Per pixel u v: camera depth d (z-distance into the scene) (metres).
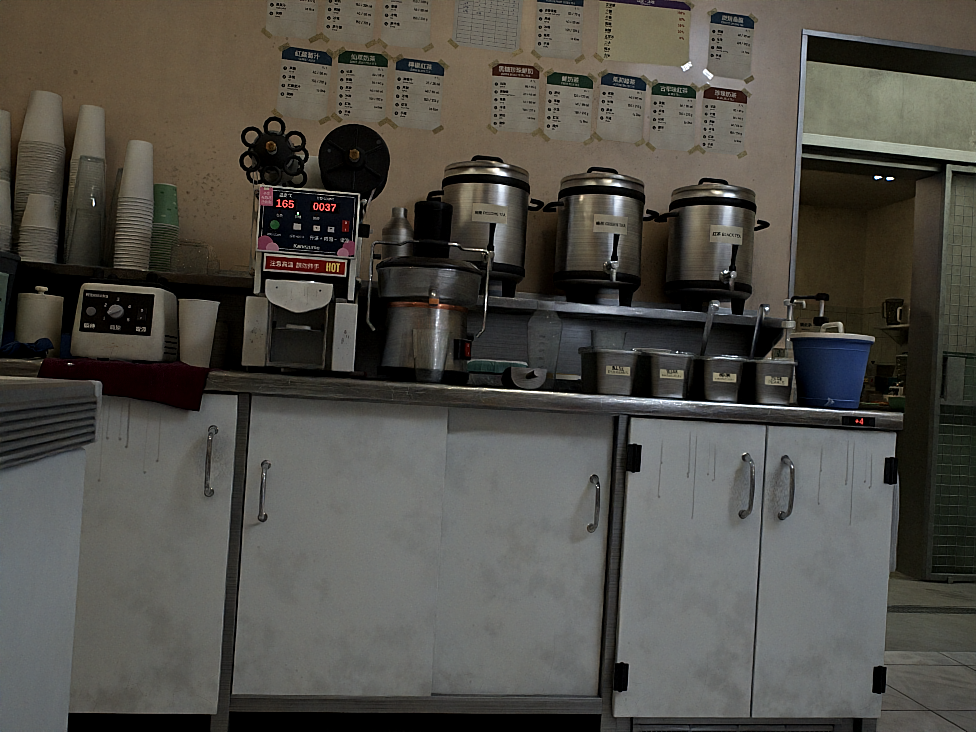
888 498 2.083
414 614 1.942
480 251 2.237
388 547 1.936
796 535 2.048
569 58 2.815
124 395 1.818
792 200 2.919
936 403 4.455
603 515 2.028
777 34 2.919
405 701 1.935
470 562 1.982
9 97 2.571
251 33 2.673
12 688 0.770
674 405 1.997
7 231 2.363
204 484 1.820
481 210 2.485
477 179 2.486
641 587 1.993
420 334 2.116
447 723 2.259
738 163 2.894
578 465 2.020
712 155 2.881
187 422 1.855
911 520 4.592
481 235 2.484
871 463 2.078
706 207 2.597
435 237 2.179
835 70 4.456
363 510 1.929
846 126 4.461
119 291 2.040
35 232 2.348
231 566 1.884
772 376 2.057
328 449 1.920
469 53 2.769
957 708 2.599
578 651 2.015
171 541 1.847
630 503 1.992
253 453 1.897
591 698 1.993
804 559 2.051
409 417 1.946
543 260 2.795
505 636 1.991
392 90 2.733
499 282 2.620
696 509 2.014
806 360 2.135
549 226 2.799
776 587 2.040
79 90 2.599
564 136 2.809
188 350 2.059
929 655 3.137
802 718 2.083
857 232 9.319
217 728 1.876
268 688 1.895
